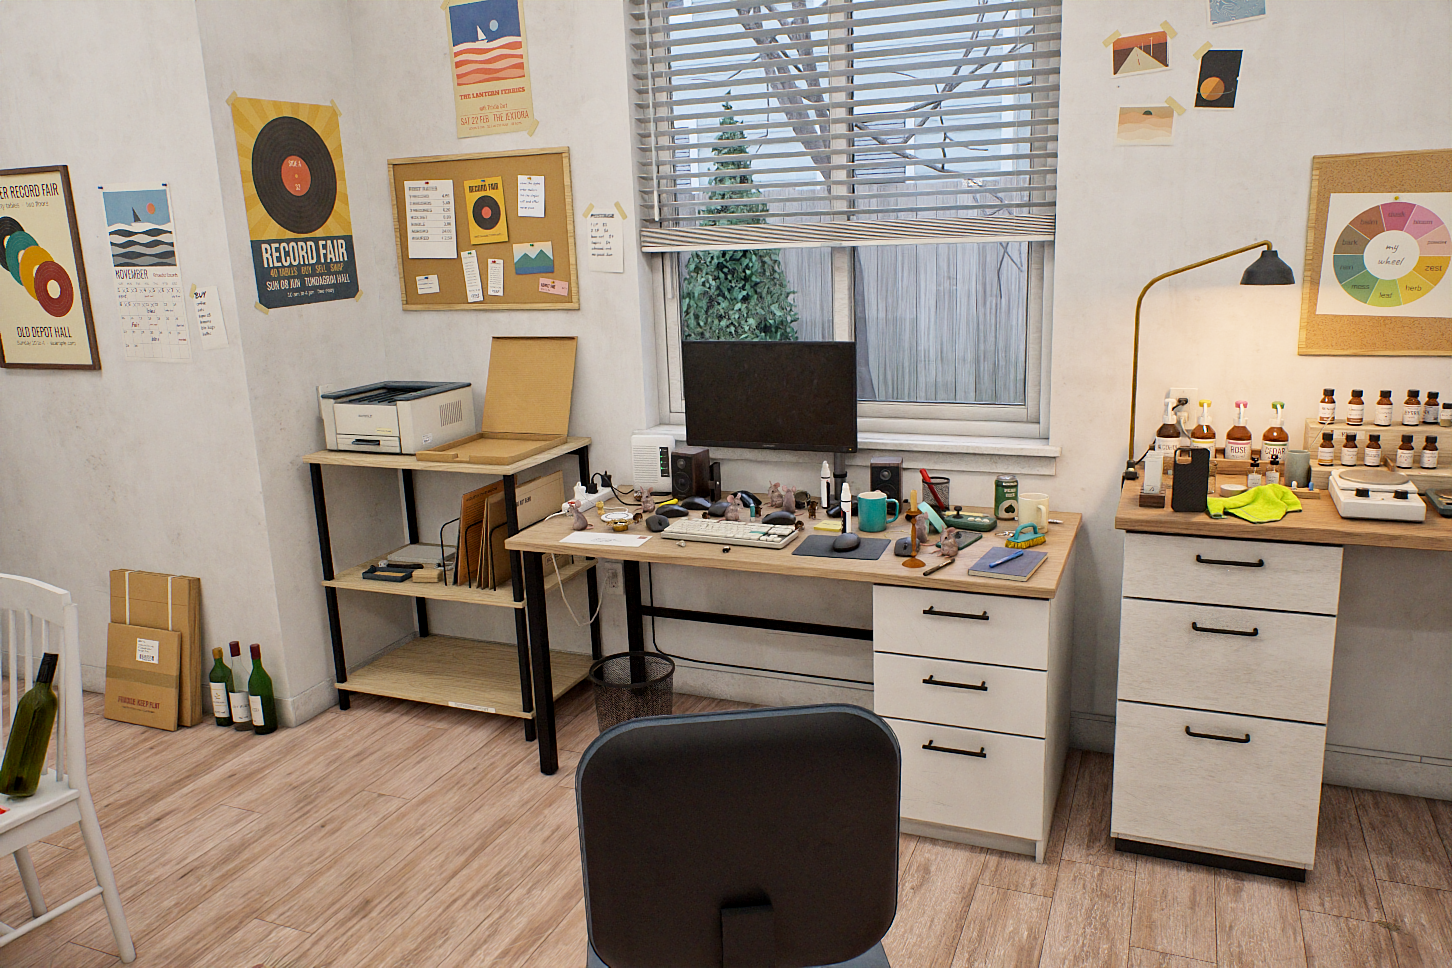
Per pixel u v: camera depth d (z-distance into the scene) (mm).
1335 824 2857
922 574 2653
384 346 3983
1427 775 2954
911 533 2712
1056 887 2634
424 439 3534
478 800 3141
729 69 3327
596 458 3746
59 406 3760
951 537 2768
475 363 3848
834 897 1467
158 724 3680
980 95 3072
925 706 2735
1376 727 2989
